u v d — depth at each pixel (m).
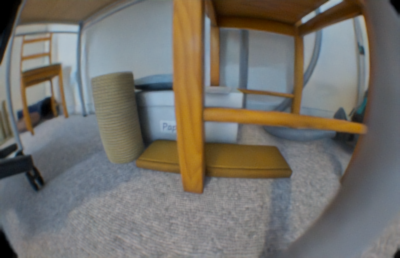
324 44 0.423
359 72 0.404
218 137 0.345
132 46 0.590
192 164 0.190
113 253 0.098
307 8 0.199
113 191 0.201
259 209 0.179
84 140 0.386
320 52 0.449
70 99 0.807
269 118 0.155
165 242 0.131
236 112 0.161
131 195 0.200
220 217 0.172
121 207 0.172
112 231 0.128
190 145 0.178
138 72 0.647
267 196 0.202
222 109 0.165
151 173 0.261
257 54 0.532
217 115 0.164
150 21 0.524
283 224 0.147
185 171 0.197
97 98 0.213
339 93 0.501
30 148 0.266
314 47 0.435
